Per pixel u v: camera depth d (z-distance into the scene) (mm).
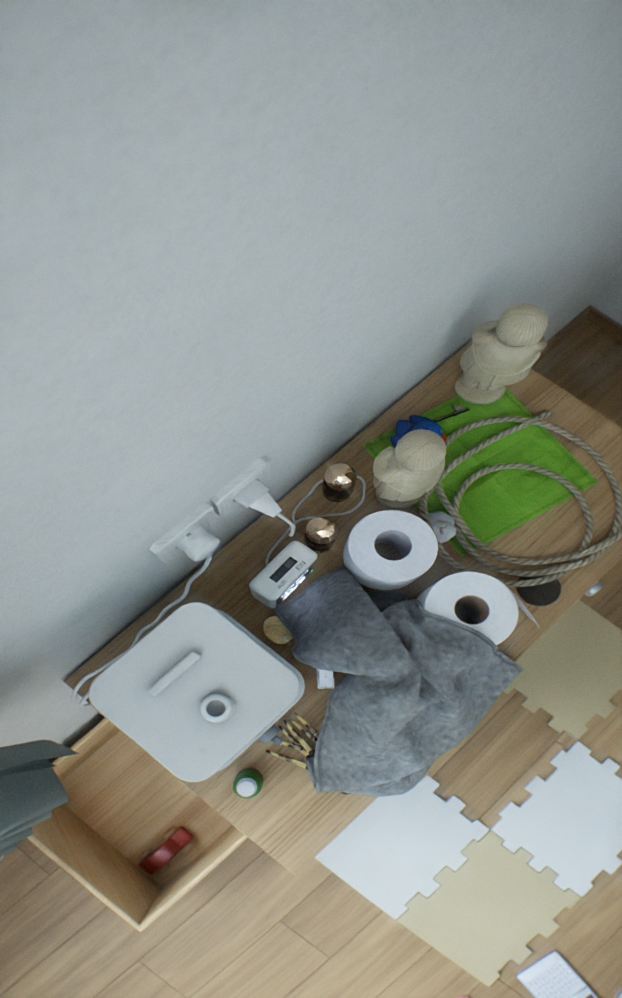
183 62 285
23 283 325
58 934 1599
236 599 1041
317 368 726
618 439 1124
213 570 1053
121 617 972
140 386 484
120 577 814
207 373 544
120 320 405
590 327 2085
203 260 417
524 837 1671
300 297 557
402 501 1076
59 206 303
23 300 334
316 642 925
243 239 431
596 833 1674
